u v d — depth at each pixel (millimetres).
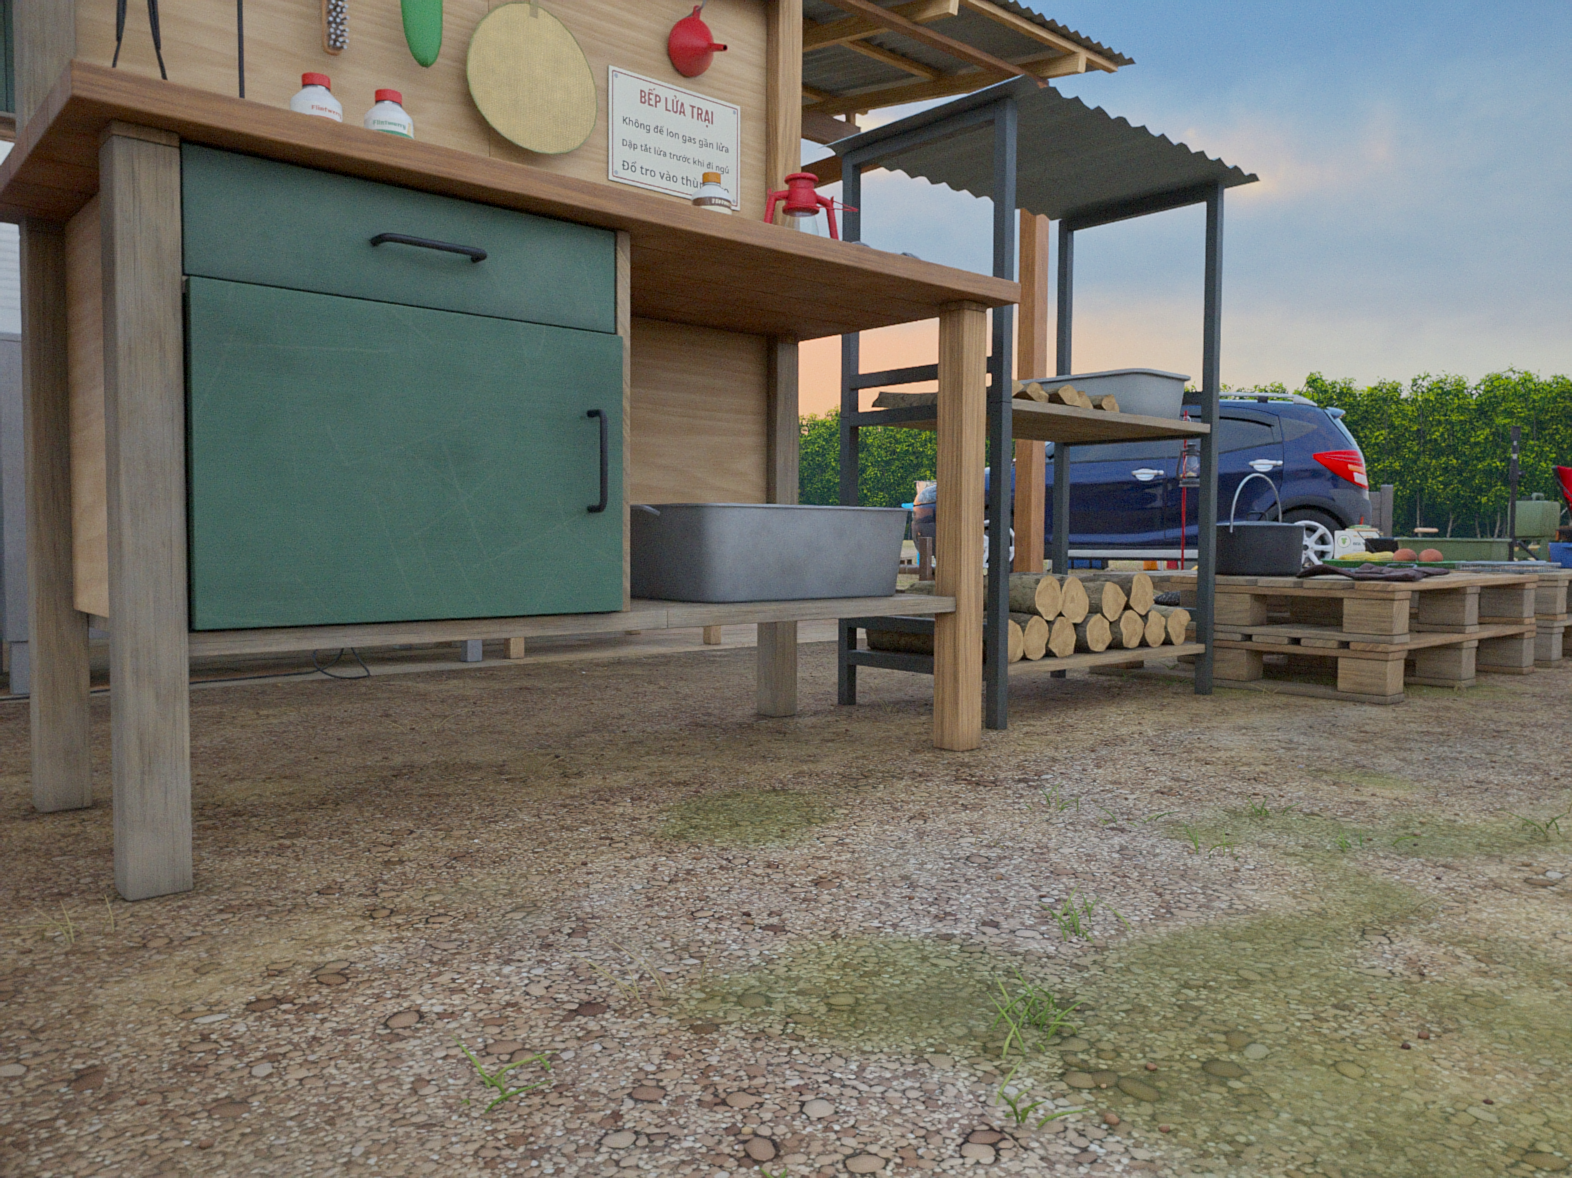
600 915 1183
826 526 1952
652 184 2245
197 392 1227
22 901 1215
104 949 1078
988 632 2332
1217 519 9555
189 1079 824
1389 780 1869
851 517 1988
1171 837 1506
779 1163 720
